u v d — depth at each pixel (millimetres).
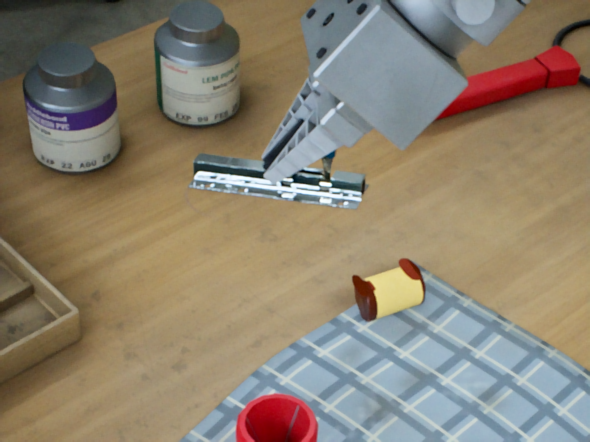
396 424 832
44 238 925
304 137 620
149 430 811
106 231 936
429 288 924
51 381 832
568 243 976
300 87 1084
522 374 874
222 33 994
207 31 975
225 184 649
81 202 956
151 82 1069
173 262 920
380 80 575
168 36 994
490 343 891
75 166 969
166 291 899
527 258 959
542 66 1103
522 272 948
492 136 1061
